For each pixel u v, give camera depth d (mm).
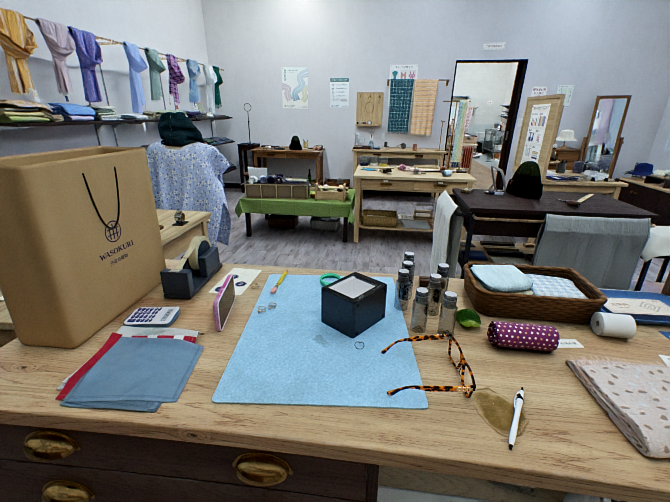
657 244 2043
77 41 3006
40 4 2999
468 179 3489
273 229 4277
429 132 5557
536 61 5201
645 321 829
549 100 3388
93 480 668
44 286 671
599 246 1933
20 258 658
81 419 570
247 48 5599
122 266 835
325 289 782
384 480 890
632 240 1905
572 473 493
